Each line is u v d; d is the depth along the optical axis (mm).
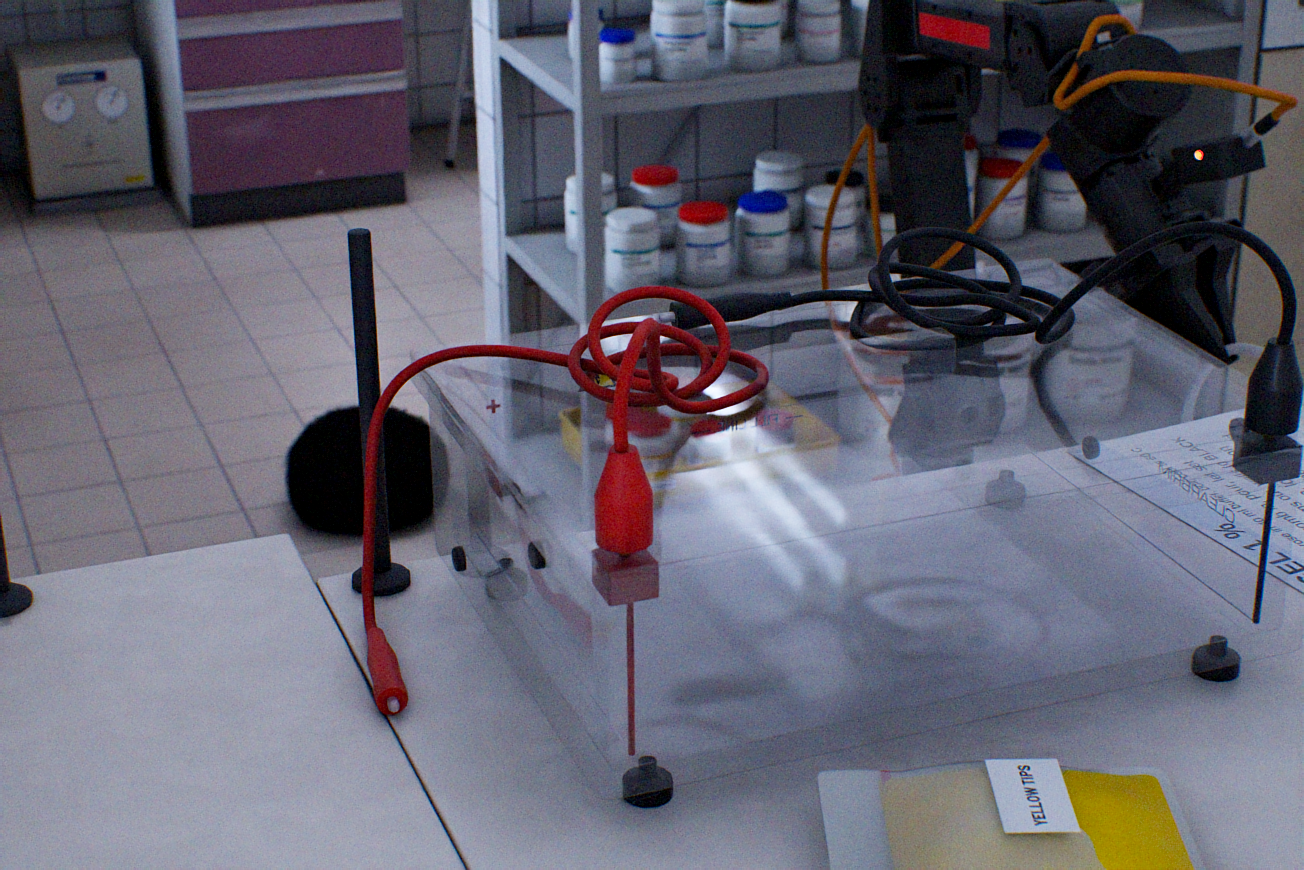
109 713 729
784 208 3547
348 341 4751
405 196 5629
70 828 668
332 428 3933
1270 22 3669
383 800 680
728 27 3420
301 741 712
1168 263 1477
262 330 4816
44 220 5527
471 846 657
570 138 3783
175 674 752
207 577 817
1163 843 623
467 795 682
